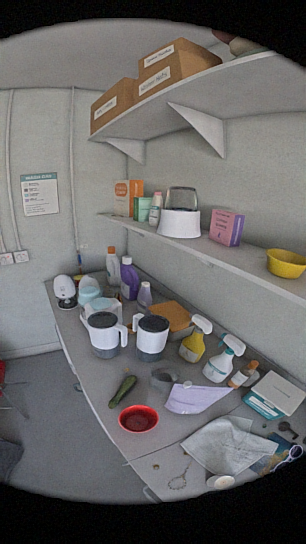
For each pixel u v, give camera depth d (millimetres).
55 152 992
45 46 298
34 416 953
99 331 618
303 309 448
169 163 854
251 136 450
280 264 345
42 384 1273
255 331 628
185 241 613
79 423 946
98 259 1456
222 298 773
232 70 181
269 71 140
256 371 522
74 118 918
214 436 338
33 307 1401
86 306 755
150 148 940
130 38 295
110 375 626
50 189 1091
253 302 631
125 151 957
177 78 307
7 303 1293
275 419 336
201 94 331
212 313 840
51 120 872
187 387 374
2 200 997
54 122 887
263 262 445
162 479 204
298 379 427
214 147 548
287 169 400
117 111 611
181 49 243
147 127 699
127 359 706
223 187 639
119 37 288
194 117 466
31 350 1558
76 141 1005
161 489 164
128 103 559
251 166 505
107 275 1311
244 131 462
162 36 267
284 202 451
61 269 1367
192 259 900
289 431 261
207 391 381
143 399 519
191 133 663
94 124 819
